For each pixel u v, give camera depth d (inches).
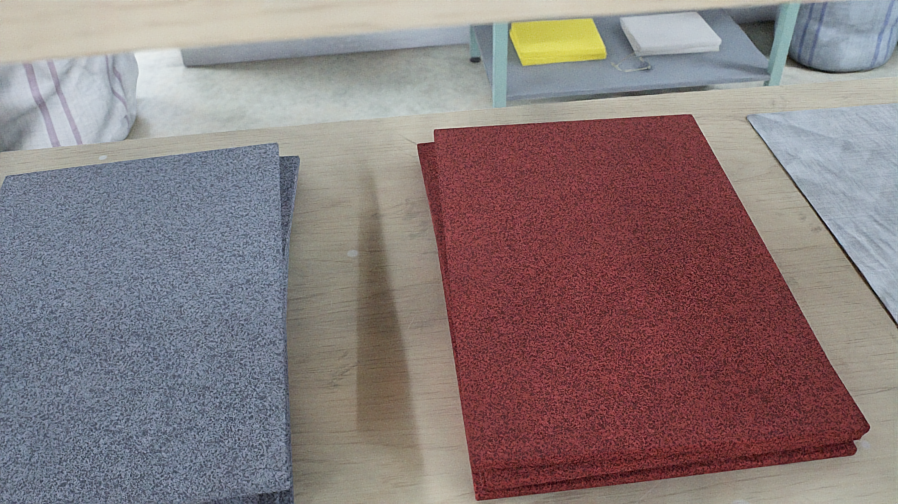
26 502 15.14
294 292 20.66
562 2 6.21
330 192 23.78
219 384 17.23
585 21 118.67
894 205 22.66
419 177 24.23
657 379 17.05
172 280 19.71
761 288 19.00
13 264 20.30
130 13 5.85
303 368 18.76
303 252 21.81
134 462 15.79
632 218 21.06
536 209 21.43
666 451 15.82
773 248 21.47
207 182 22.71
